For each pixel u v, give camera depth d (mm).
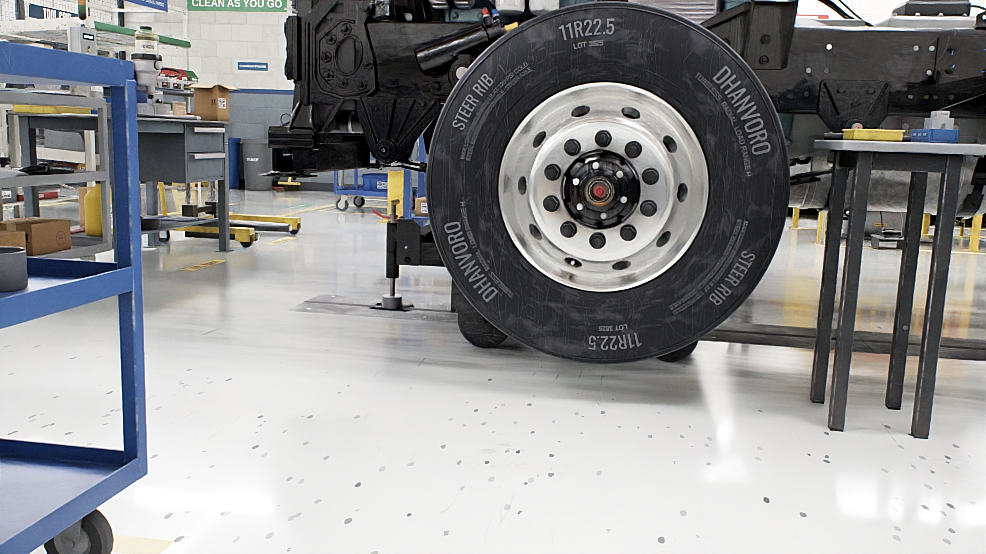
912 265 2539
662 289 2458
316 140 3294
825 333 2611
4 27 6993
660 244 2465
